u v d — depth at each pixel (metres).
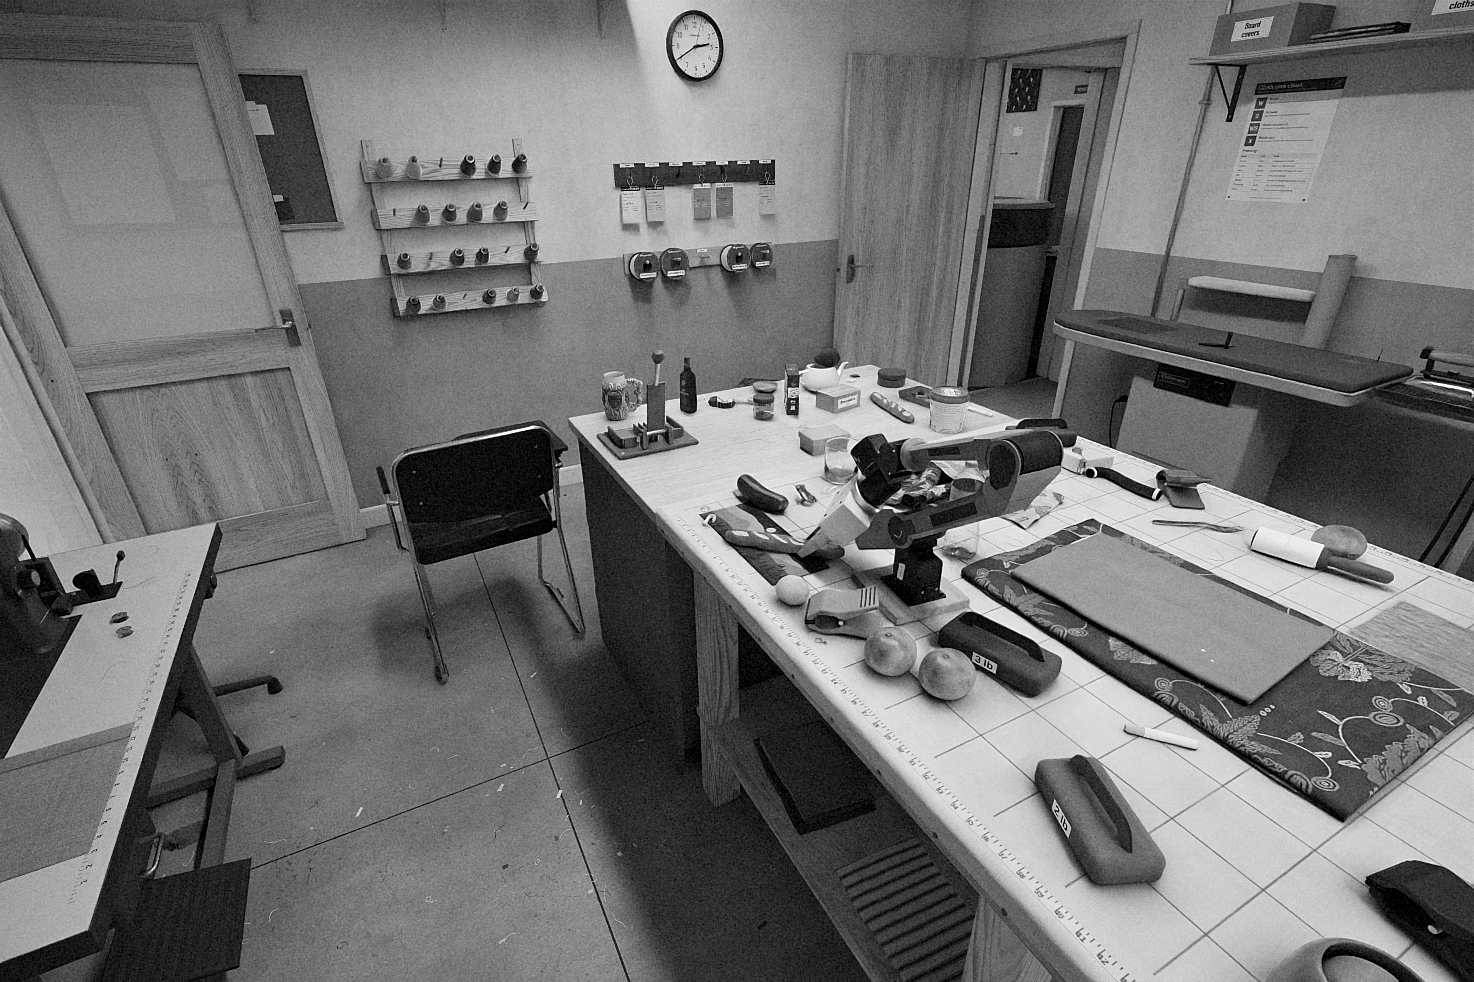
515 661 2.459
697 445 1.974
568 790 1.955
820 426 2.091
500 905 1.659
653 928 1.602
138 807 1.049
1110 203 3.336
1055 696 1.020
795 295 3.980
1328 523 2.820
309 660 2.485
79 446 2.626
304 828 1.860
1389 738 0.914
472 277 3.167
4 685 1.264
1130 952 0.695
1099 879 0.749
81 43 2.238
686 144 3.376
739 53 3.326
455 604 2.780
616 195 3.318
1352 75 2.463
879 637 1.053
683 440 1.978
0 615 1.301
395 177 2.852
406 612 2.737
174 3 2.401
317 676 2.407
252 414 2.865
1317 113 2.570
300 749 2.110
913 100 3.683
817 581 1.304
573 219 3.270
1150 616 1.140
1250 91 2.741
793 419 2.150
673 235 3.520
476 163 2.977
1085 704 1.005
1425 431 2.494
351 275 2.948
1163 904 0.739
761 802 1.558
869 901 1.335
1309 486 2.852
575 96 3.076
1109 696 1.018
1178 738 0.929
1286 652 1.053
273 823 1.876
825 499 1.610
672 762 2.036
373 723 2.202
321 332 2.978
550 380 3.516
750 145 3.523
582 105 3.102
